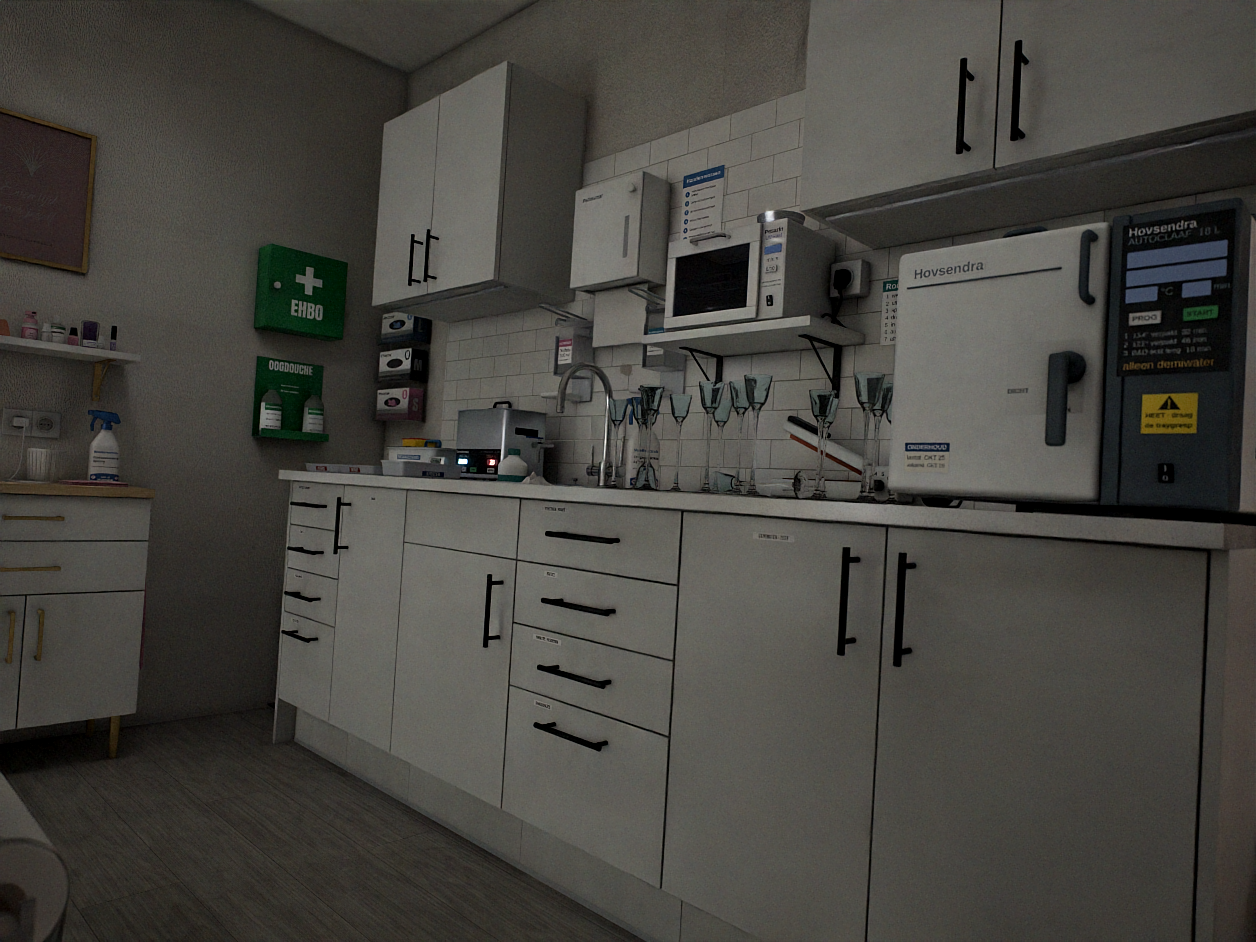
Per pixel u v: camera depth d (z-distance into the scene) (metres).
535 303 2.793
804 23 2.176
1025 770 1.151
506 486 1.926
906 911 1.256
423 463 2.378
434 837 2.121
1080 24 1.394
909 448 1.302
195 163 2.975
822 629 1.382
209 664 3.051
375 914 1.731
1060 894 1.112
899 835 1.270
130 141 2.829
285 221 3.208
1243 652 1.091
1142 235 1.096
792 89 2.191
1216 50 1.258
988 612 1.198
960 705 1.218
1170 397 1.063
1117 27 1.354
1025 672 1.159
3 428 2.593
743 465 2.218
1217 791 1.000
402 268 2.867
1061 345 1.157
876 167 1.640
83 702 2.446
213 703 3.064
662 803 1.598
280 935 1.632
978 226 1.785
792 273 1.920
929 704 1.250
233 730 2.891
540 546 1.891
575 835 1.758
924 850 1.242
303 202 3.256
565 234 2.693
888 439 1.936
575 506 1.818
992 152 1.483
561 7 2.877
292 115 3.217
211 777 2.441
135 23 2.831
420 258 2.790
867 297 1.995
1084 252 1.109
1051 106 1.418
